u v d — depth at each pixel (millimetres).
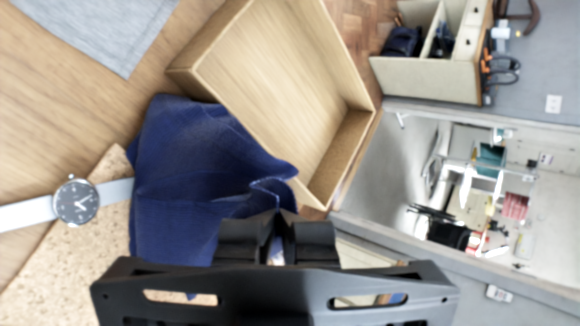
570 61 1678
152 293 268
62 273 203
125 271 115
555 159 4071
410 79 2075
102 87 208
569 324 1110
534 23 1888
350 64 359
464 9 2003
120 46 210
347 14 1848
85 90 199
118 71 213
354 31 1938
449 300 108
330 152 421
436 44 1979
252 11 289
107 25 198
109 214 227
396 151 2800
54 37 175
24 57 165
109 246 230
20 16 158
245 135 266
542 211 4152
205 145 255
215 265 126
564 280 3557
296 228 145
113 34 203
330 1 1704
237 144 273
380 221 2859
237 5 242
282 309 106
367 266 1457
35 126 178
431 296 107
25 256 184
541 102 1668
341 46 340
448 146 4283
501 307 1285
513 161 4756
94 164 215
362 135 409
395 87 2246
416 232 3899
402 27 2246
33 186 183
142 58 226
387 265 1403
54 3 169
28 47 165
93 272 222
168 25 235
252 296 105
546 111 1616
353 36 1940
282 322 101
